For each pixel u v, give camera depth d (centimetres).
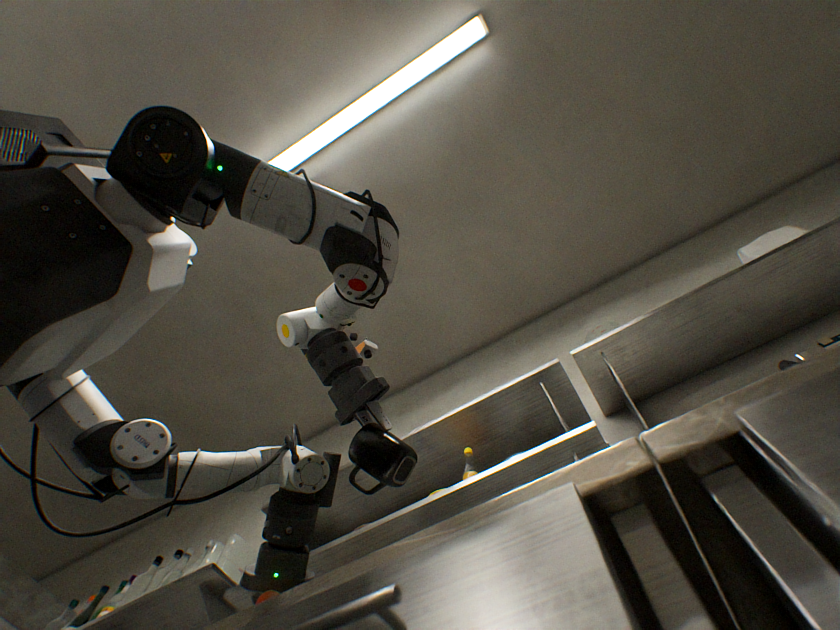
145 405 242.4
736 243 182.1
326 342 83.3
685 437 38.1
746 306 128.2
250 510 218.9
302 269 212.2
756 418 33.8
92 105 185.6
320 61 178.9
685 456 37.3
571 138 189.2
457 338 225.6
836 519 27.1
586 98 183.3
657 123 186.7
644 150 190.8
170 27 174.8
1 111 57.6
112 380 236.5
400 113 186.0
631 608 30.9
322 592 43.4
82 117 187.4
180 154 54.1
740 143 189.5
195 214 60.6
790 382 37.0
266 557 76.1
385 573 41.0
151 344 228.1
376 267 65.0
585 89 182.1
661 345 133.2
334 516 160.2
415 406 215.0
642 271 203.8
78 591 249.4
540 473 111.5
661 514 39.8
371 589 40.4
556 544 34.2
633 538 36.9
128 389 238.6
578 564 32.0
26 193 50.5
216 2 171.5
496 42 175.9
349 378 81.9
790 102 183.4
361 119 182.7
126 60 179.2
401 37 175.5
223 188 59.8
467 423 144.4
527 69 179.4
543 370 136.7
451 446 148.0
